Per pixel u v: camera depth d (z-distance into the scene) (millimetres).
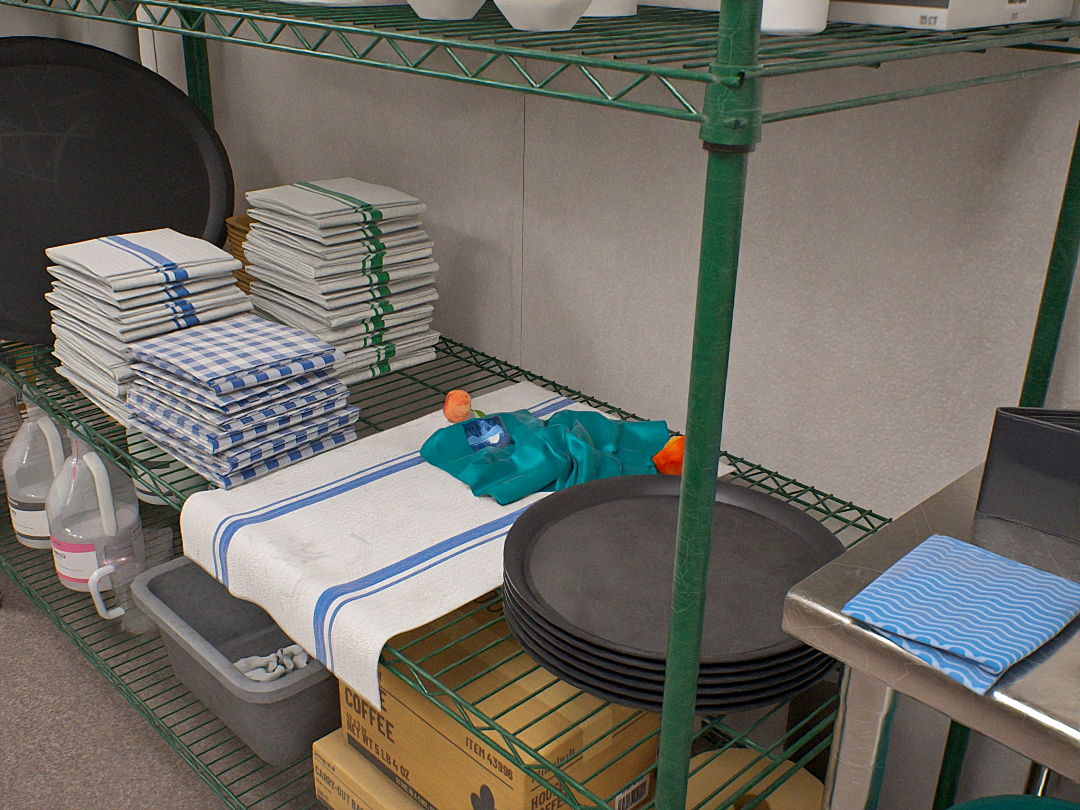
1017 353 1247
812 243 1402
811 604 764
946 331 1302
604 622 1044
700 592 786
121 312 1498
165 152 1945
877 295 1355
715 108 648
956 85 812
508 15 833
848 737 807
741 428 1568
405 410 2173
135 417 1553
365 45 1953
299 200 1666
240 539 1282
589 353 1752
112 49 2228
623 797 1364
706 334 707
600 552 1159
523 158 1738
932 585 762
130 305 1499
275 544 1261
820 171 1366
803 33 834
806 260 1415
